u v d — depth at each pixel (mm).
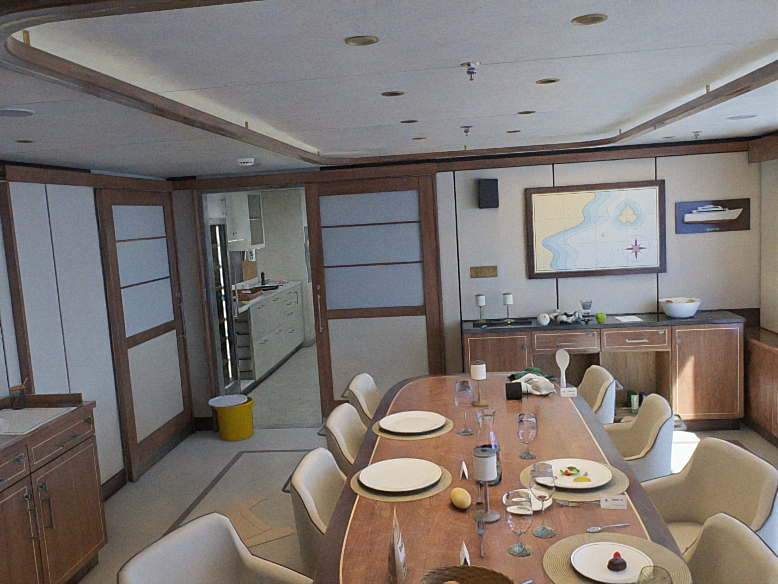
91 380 4202
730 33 1700
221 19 1324
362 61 1759
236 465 4779
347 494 2370
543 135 3930
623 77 2222
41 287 3750
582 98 2618
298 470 2454
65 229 4004
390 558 1764
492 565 1841
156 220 5130
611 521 2051
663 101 2837
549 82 2224
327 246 5337
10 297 3490
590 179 5057
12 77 1698
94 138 2896
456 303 5280
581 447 2685
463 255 5229
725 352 4755
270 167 5040
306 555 2310
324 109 2500
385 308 5296
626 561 1801
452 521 2115
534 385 3503
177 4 1010
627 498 2202
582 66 2000
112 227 4449
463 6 1336
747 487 2314
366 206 5230
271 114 2541
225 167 4793
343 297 5338
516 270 5199
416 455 2709
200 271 5411
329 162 4165
